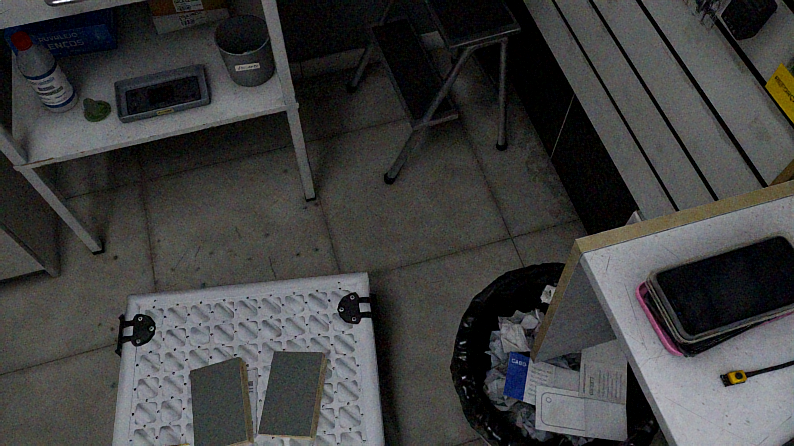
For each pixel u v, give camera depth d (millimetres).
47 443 1433
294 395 1274
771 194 755
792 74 803
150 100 1387
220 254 1661
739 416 631
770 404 636
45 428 1449
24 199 1532
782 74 788
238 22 1381
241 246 1672
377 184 1765
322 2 1738
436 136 1845
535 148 1824
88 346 1542
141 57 1456
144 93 1397
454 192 1753
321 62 1915
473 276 1631
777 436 621
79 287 1616
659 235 728
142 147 1825
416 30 1927
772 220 738
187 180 1771
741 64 895
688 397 640
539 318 1294
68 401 1478
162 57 1456
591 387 1208
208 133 1850
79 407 1471
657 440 1437
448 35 1394
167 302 1400
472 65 1976
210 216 1716
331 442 1258
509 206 1732
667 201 1157
